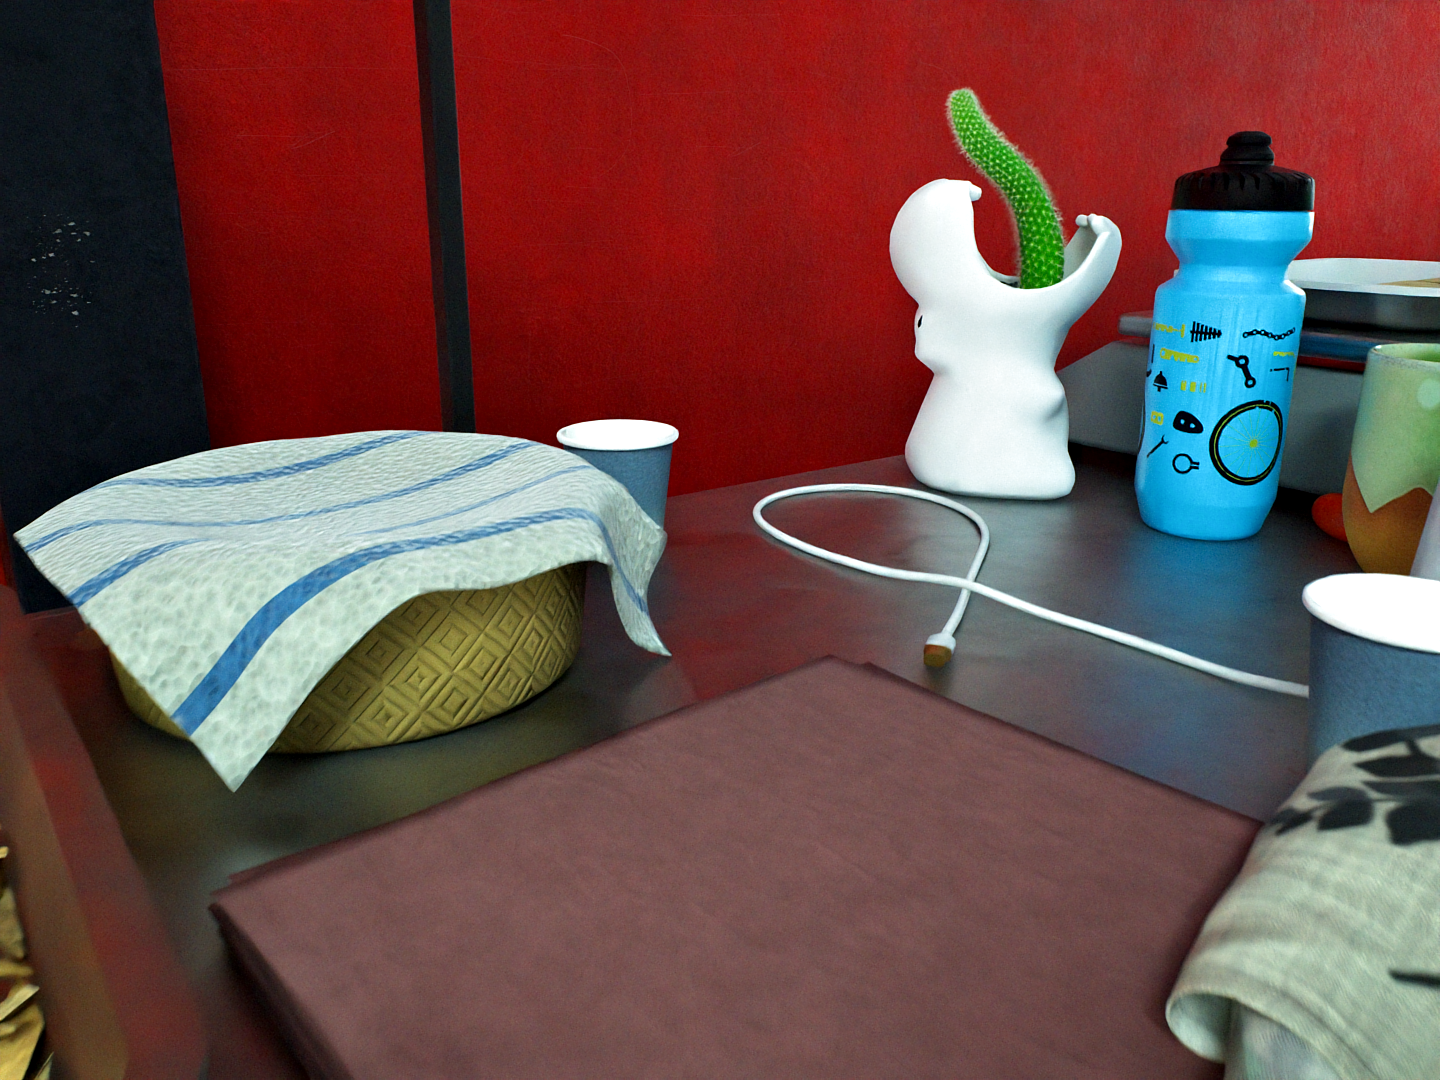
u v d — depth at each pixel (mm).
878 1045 230
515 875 288
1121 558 585
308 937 264
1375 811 271
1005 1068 224
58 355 1112
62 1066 237
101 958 233
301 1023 244
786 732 364
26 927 281
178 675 332
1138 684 436
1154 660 459
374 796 354
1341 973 222
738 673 445
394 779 364
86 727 398
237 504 442
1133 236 2074
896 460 792
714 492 706
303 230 1319
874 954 258
